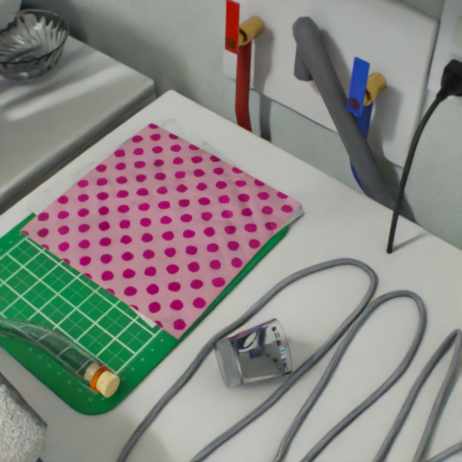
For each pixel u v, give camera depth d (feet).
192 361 2.193
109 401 2.079
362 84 2.417
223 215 2.561
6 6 3.161
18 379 2.124
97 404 2.071
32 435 1.562
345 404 2.115
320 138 2.964
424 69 2.427
